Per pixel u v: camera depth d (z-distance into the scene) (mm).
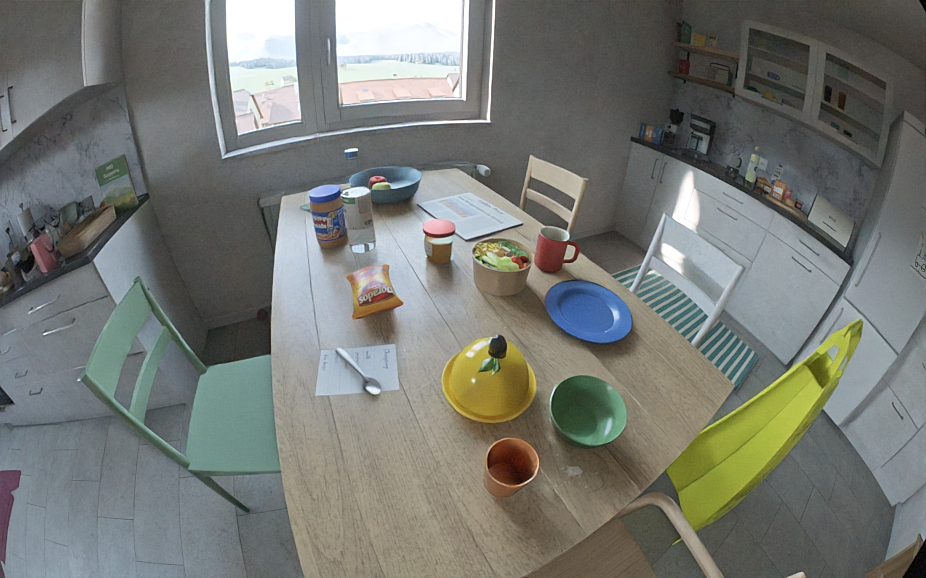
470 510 343
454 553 293
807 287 1055
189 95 903
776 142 1323
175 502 711
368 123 1458
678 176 1866
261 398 760
